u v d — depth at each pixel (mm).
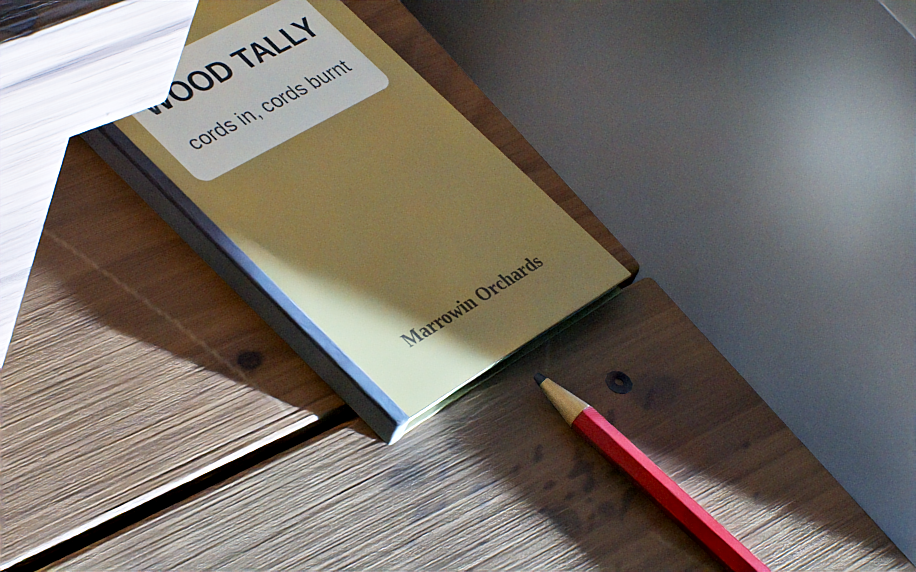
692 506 676
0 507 623
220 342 673
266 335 679
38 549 619
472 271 703
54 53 499
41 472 632
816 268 881
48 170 568
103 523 630
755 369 919
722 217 906
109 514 631
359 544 646
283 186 703
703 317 930
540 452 681
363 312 683
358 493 656
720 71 883
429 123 734
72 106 517
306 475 655
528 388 694
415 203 713
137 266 681
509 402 689
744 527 686
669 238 929
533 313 700
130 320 669
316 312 679
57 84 508
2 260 584
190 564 628
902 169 838
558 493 675
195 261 688
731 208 901
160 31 517
